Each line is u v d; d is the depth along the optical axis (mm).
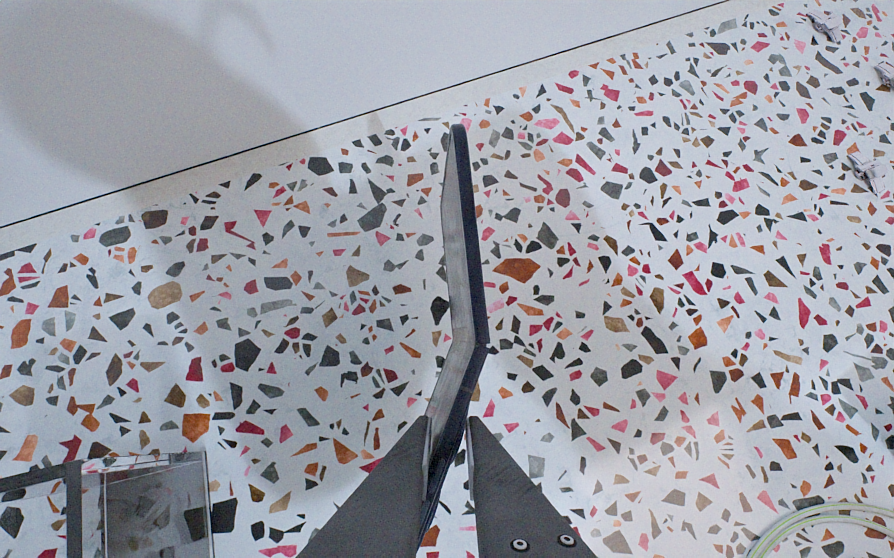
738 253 346
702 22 412
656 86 387
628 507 289
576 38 383
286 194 336
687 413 309
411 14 289
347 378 301
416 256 329
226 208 330
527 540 96
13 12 200
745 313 332
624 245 342
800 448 307
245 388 295
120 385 291
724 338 326
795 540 290
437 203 342
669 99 384
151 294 309
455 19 308
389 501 111
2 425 280
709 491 295
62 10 207
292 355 303
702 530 288
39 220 320
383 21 285
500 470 127
